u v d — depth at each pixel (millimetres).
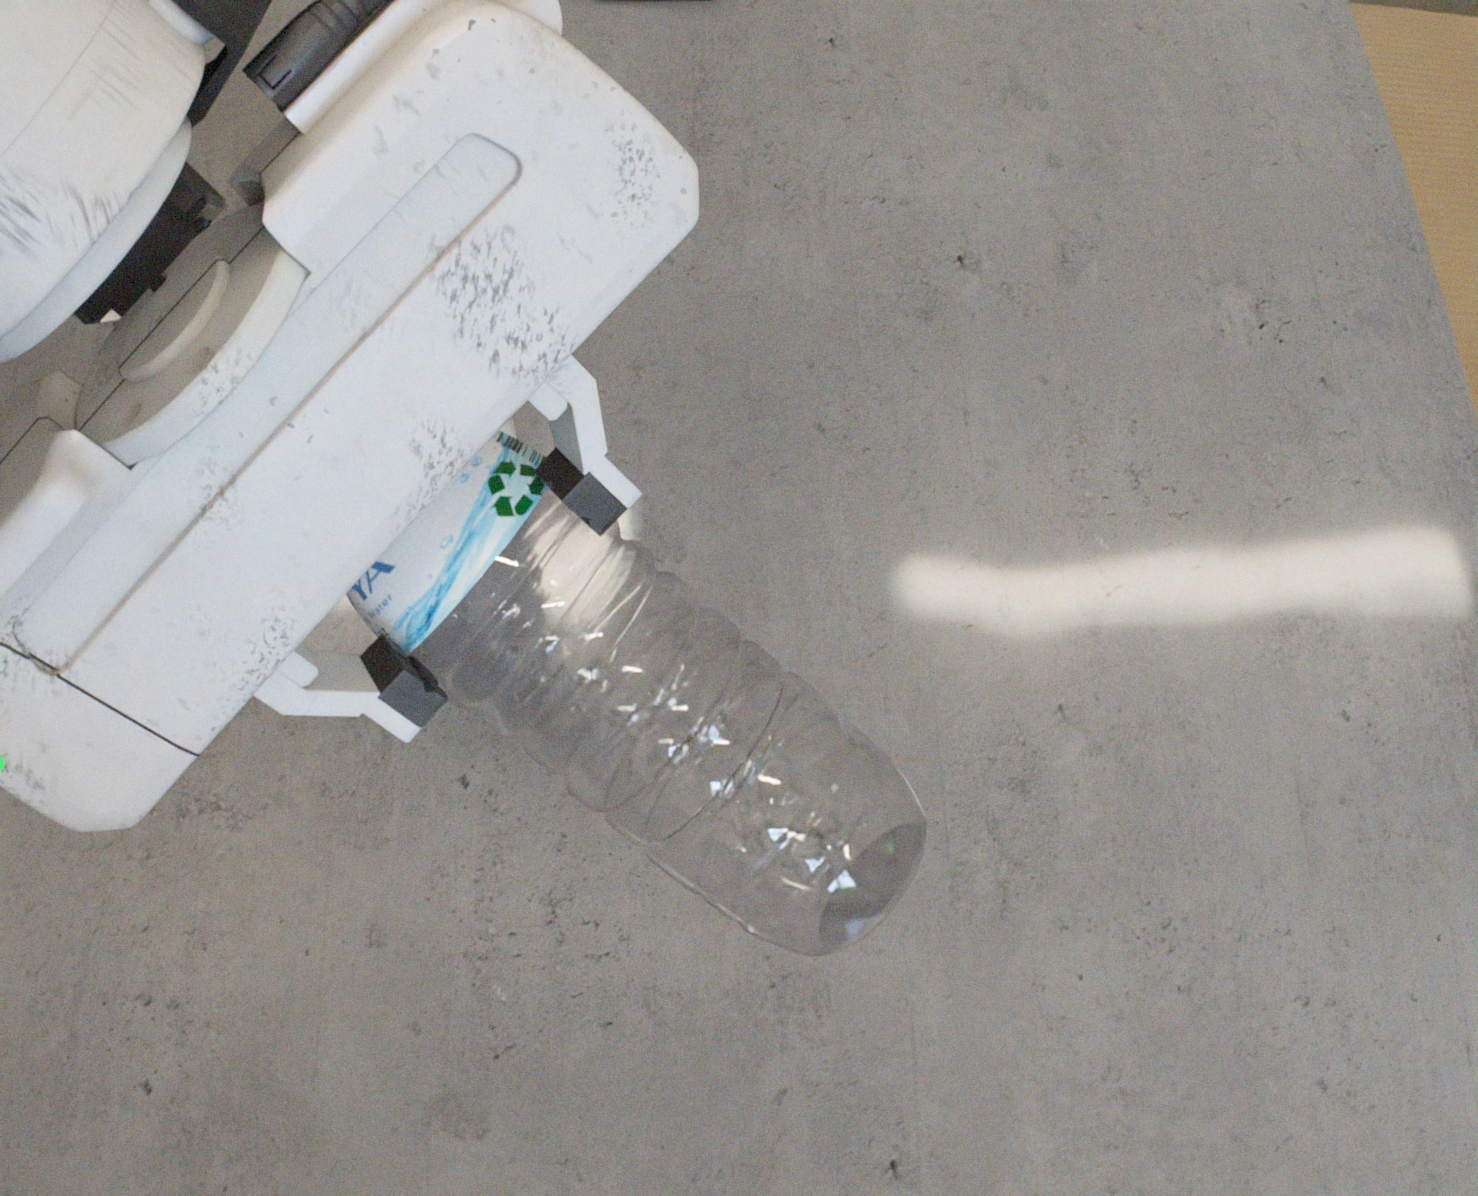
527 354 328
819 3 752
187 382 282
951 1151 510
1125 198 702
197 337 291
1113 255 687
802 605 602
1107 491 631
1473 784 578
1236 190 708
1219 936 548
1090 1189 505
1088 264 684
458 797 561
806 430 638
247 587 318
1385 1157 511
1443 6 1911
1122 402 651
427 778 564
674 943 540
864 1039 527
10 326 248
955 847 560
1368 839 566
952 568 612
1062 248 687
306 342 304
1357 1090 522
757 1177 504
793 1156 508
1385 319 678
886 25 746
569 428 356
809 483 627
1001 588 609
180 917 535
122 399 297
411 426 321
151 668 314
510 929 540
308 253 294
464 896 544
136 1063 510
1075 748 579
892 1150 510
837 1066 522
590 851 554
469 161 305
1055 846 562
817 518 620
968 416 644
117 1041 513
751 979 535
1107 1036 530
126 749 318
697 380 647
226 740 566
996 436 640
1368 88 746
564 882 548
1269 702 591
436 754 568
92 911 534
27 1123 497
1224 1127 516
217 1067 511
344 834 552
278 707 342
